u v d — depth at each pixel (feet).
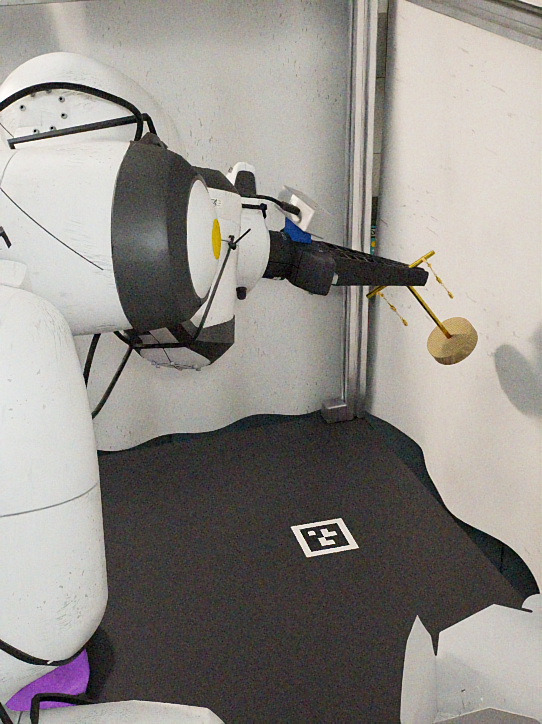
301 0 4.924
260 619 4.395
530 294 4.262
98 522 2.063
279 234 3.892
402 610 4.437
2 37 4.609
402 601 4.485
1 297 1.948
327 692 4.044
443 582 4.588
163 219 2.054
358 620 4.386
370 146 5.144
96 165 2.112
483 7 3.893
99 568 2.066
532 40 3.646
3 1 4.371
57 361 1.953
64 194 2.073
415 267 4.154
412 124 4.921
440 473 5.113
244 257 3.745
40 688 4.065
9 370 1.888
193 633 4.327
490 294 4.444
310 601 4.489
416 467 6.446
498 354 4.502
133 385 5.403
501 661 3.815
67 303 2.110
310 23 4.978
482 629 3.810
